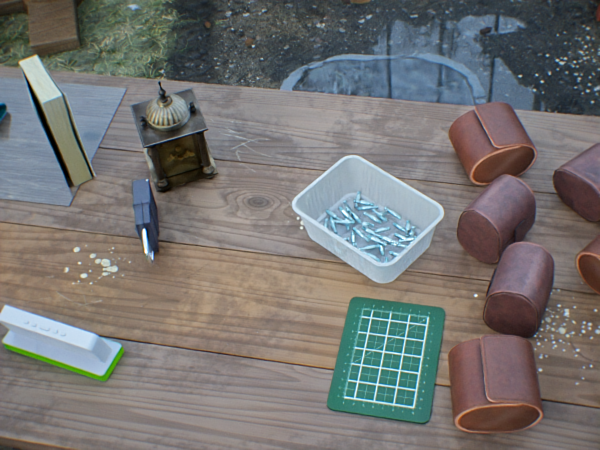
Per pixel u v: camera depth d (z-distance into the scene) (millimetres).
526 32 2811
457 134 1428
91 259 1396
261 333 1287
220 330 1296
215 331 1295
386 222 1394
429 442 1163
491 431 1158
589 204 1332
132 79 1651
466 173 1443
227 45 2890
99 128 1574
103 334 1308
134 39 2947
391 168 1463
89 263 1392
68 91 1642
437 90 2682
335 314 1297
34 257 1408
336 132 1524
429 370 1224
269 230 1403
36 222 1453
